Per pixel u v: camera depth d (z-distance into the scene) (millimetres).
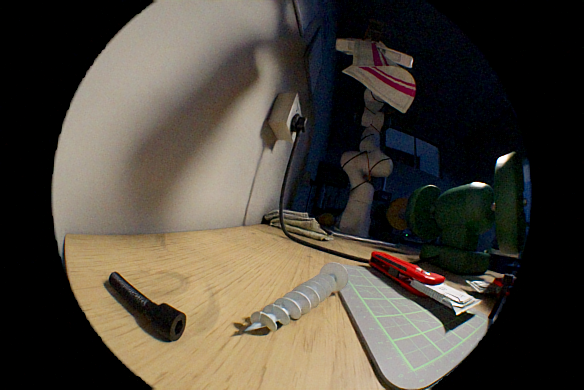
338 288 100
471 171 2419
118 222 64
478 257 124
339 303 85
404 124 3144
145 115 69
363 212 584
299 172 748
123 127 54
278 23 161
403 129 3184
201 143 143
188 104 107
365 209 586
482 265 114
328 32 561
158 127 86
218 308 54
